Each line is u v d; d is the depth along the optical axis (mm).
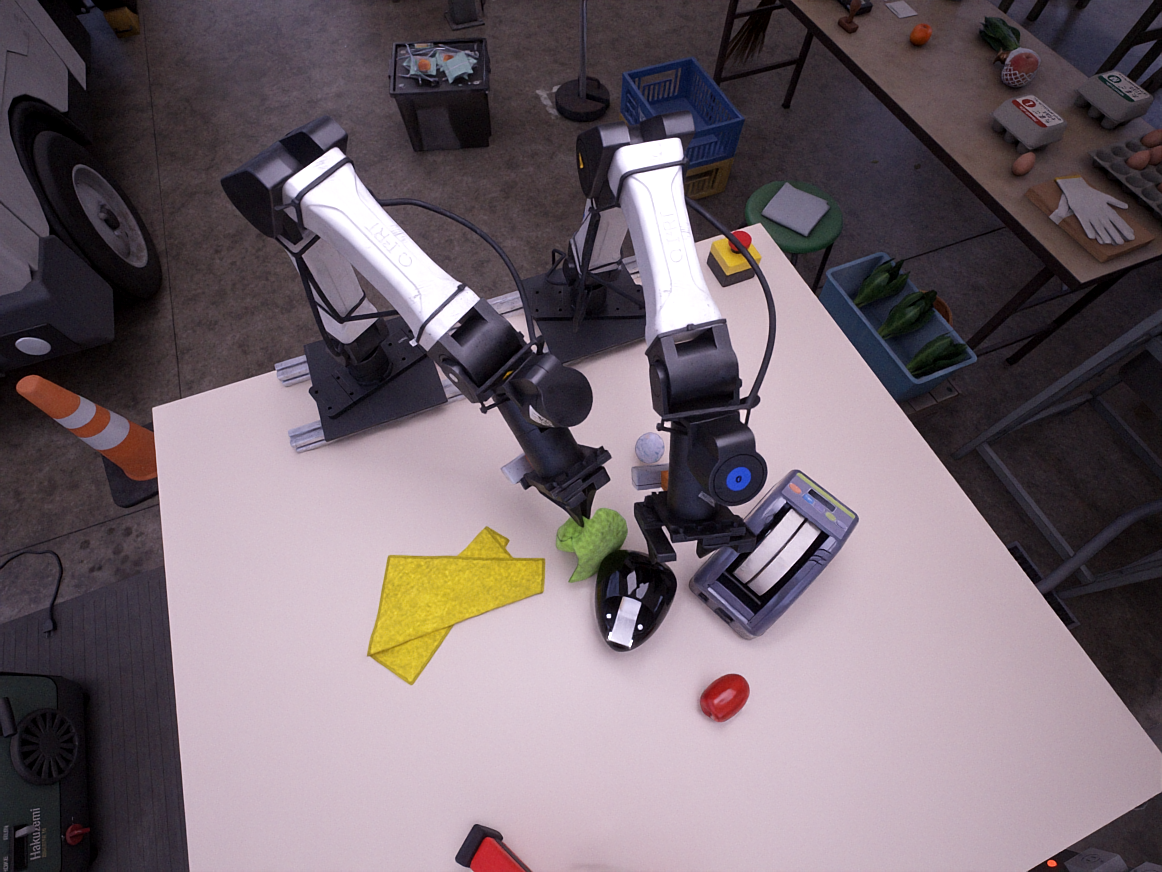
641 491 849
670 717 713
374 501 838
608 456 597
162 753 1432
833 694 726
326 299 635
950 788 681
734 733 705
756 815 667
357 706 715
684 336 529
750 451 477
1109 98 1439
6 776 1181
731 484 487
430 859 645
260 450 874
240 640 749
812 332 984
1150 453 1694
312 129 476
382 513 830
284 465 863
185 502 835
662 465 676
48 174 1639
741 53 2685
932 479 862
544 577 787
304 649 745
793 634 759
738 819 665
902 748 699
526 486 644
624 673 735
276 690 723
